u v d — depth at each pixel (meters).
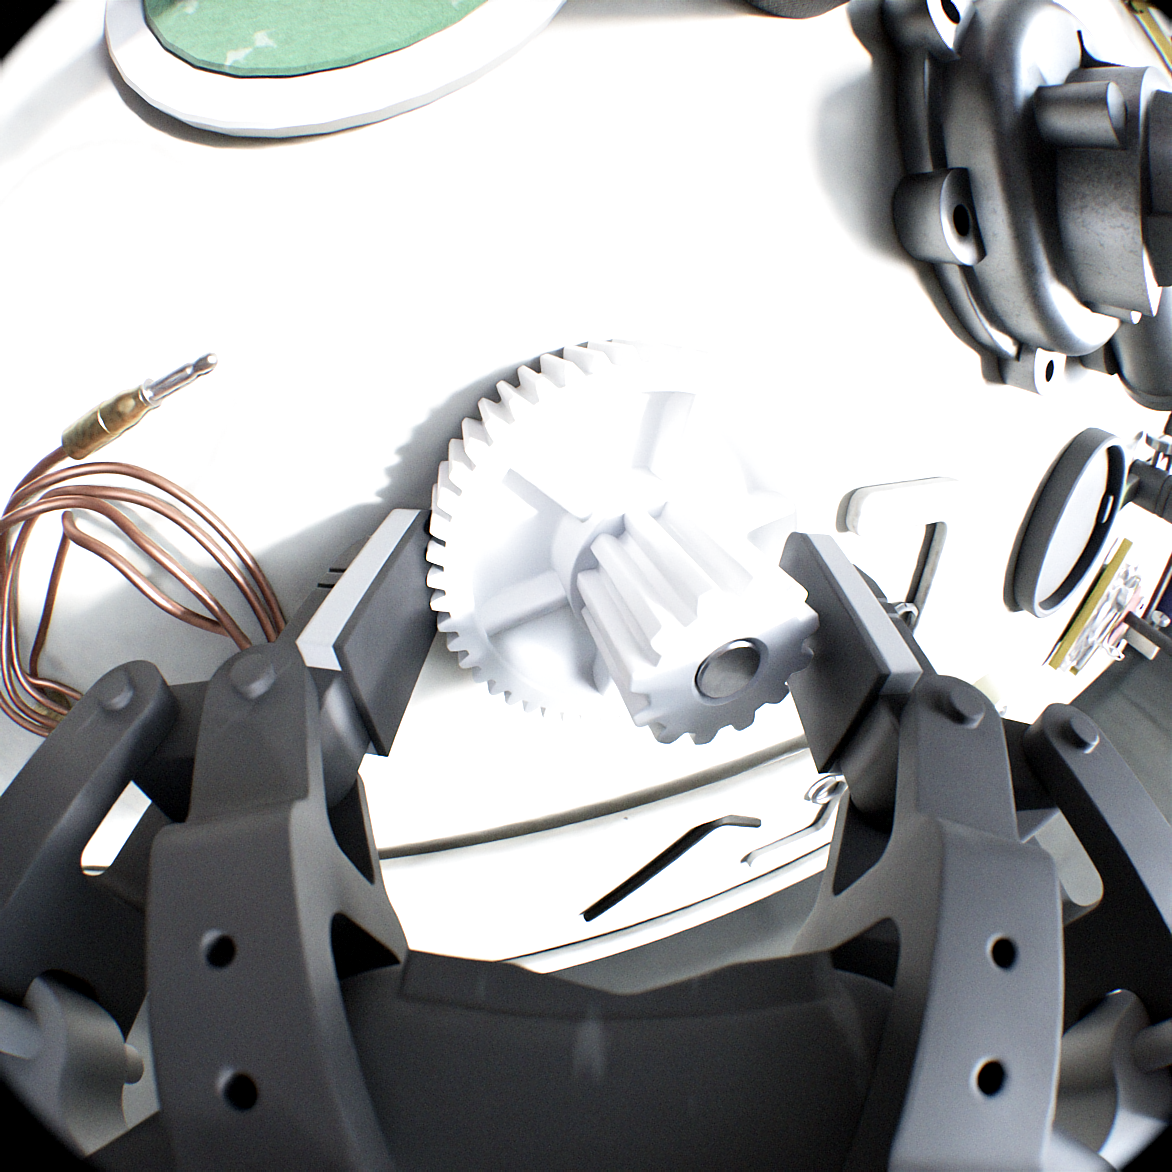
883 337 0.103
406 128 0.057
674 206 0.076
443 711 0.119
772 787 0.160
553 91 0.059
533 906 0.193
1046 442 0.146
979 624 0.192
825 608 0.068
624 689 0.068
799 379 0.102
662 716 0.065
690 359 0.072
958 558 0.146
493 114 0.059
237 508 0.079
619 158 0.069
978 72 0.051
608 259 0.079
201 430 0.070
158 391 0.060
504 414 0.077
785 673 0.070
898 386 0.111
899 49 0.060
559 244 0.075
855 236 0.087
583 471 0.087
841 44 0.061
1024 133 0.053
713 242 0.082
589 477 0.088
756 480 0.099
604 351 0.077
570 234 0.075
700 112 0.067
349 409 0.079
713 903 0.246
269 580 0.088
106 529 0.070
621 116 0.065
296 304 0.066
